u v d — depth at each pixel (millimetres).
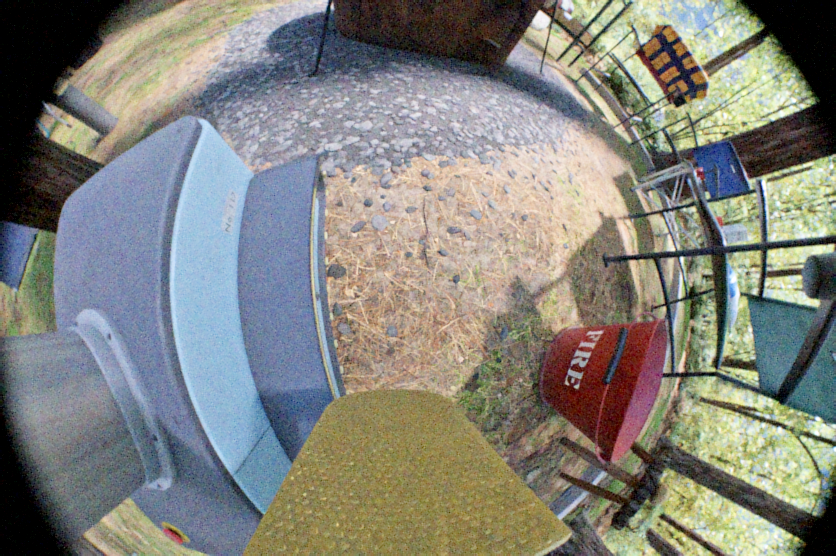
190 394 61
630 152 748
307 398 175
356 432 99
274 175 148
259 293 157
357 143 286
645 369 276
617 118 793
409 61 283
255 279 155
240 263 147
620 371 200
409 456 79
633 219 594
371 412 128
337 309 303
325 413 117
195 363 73
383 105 287
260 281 157
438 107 321
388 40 222
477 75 340
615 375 207
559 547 483
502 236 371
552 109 440
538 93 418
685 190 793
